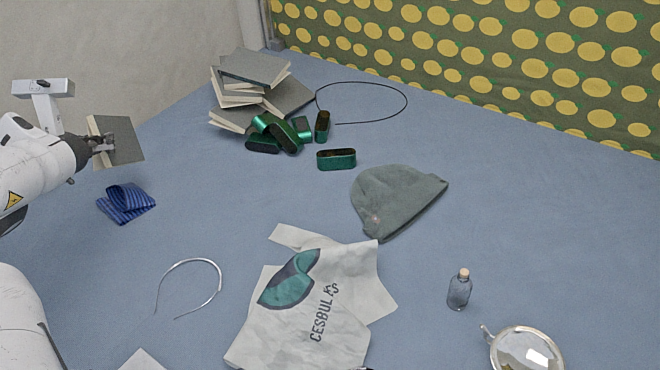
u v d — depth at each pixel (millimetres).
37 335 415
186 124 1279
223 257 926
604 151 1107
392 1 1231
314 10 1410
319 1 1377
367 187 1008
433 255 904
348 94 1351
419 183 1014
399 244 928
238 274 893
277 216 1002
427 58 1277
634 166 1063
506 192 1021
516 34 1088
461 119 1232
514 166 1083
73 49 1269
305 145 1182
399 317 808
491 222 959
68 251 957
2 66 1137
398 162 1115
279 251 930
